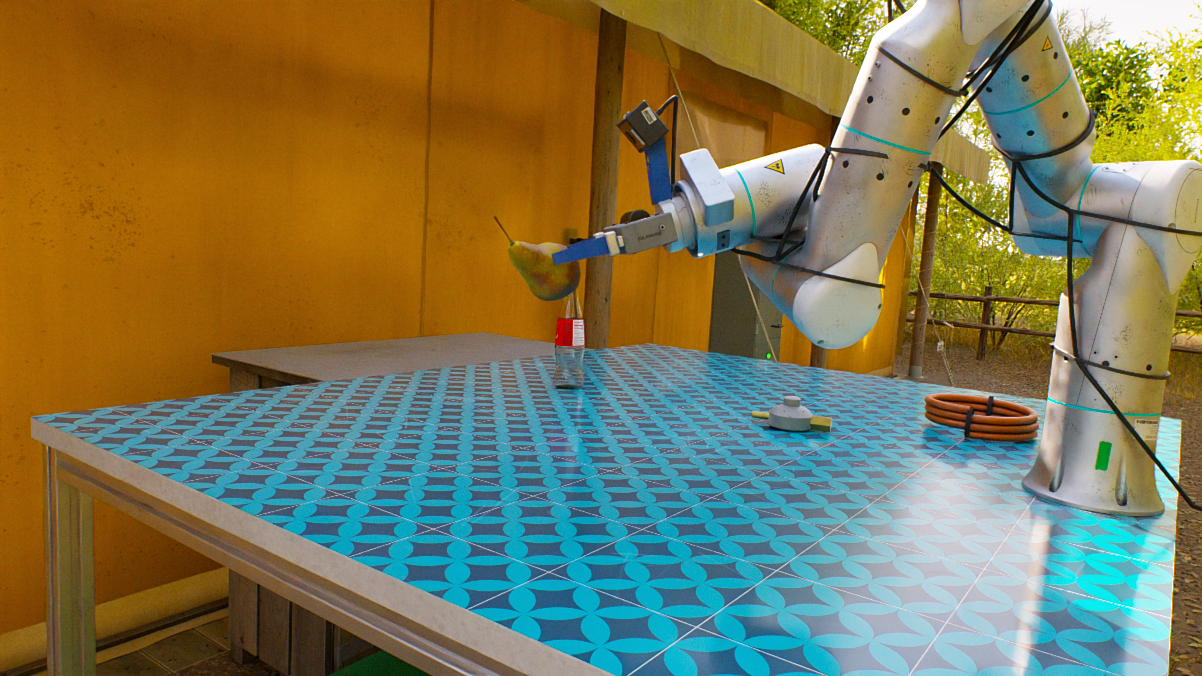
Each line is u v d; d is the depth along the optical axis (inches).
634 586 26.71
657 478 39.34
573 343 61.04
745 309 134.28
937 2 31.49
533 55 119.87
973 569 30.04
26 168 69.57
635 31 136.40
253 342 88.75
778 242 38.06
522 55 117.97
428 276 108.12
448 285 111.26
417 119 103.45
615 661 21.83
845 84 168.50
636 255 149.05
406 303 105.47
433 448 42.33
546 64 122.46
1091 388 38.61
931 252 291.09
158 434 41.79
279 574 31.40
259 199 87.34
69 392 74.50
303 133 90.71
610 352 84.09
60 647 44.42
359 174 97.34
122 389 78.25
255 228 87.37
